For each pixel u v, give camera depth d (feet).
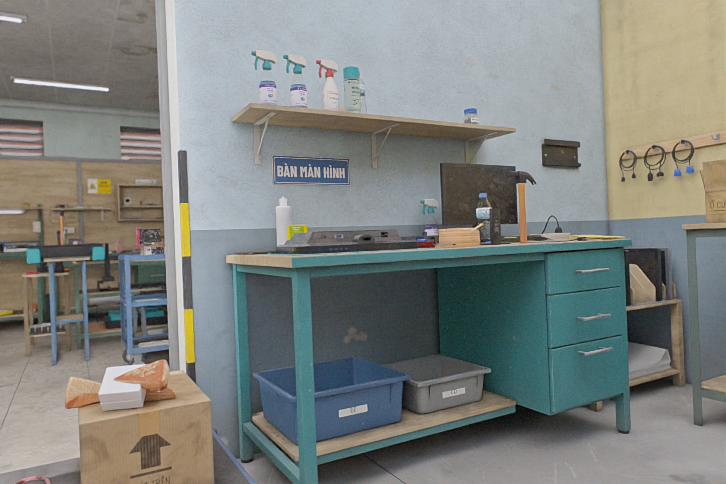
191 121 6.459
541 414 7.832
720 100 8.497
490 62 8.891
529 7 9.373
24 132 26.355
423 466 6.210
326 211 7.335
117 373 4.579
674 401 8.182
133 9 16.747
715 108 8.566
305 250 4.997
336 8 7.472
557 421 7.515
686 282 9.068
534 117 9.382
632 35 9.773
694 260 7.119
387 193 7.833
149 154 29.082
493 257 5.885
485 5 8.860
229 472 4.946
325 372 6.964
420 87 8.166
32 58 20.620
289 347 7.028
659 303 8.665
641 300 8.678
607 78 10.255
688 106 8.937
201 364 6.462
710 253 8.710
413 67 8.109
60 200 20.776
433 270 8.222
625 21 9.885
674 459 6.133
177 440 4.495
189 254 6.404
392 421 6.076
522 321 6.638
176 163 6.642
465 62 8.622
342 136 7.480
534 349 6.480
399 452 6.644
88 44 19.442
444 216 7.505
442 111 8.369
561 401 6.318
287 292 7.029
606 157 10.333
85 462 4.154
